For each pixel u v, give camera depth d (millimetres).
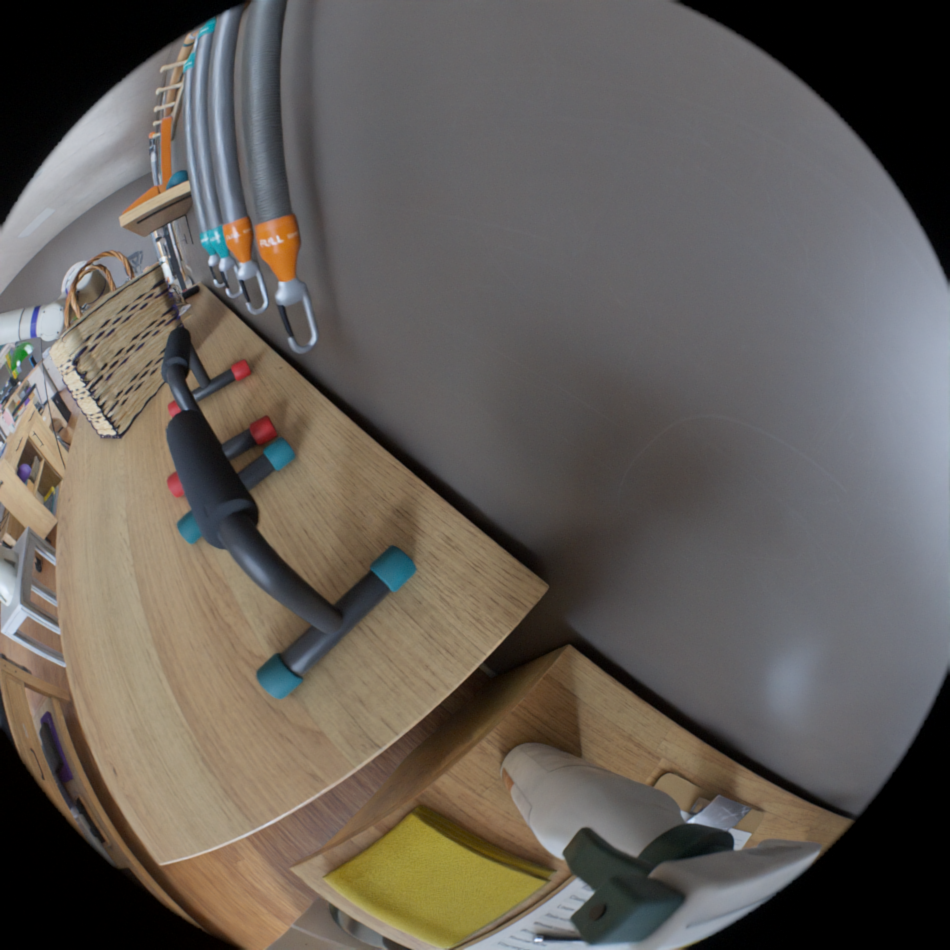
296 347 201
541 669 285
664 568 156
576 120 56
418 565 240
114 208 1628
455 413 219
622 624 219
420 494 280
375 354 250
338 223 174
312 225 195
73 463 298
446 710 842
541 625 342
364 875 111
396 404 276
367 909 76
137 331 314
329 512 266
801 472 73
